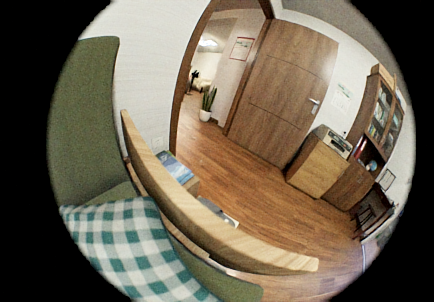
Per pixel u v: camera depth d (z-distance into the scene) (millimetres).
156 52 280
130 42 146
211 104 1822
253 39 1157
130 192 194
